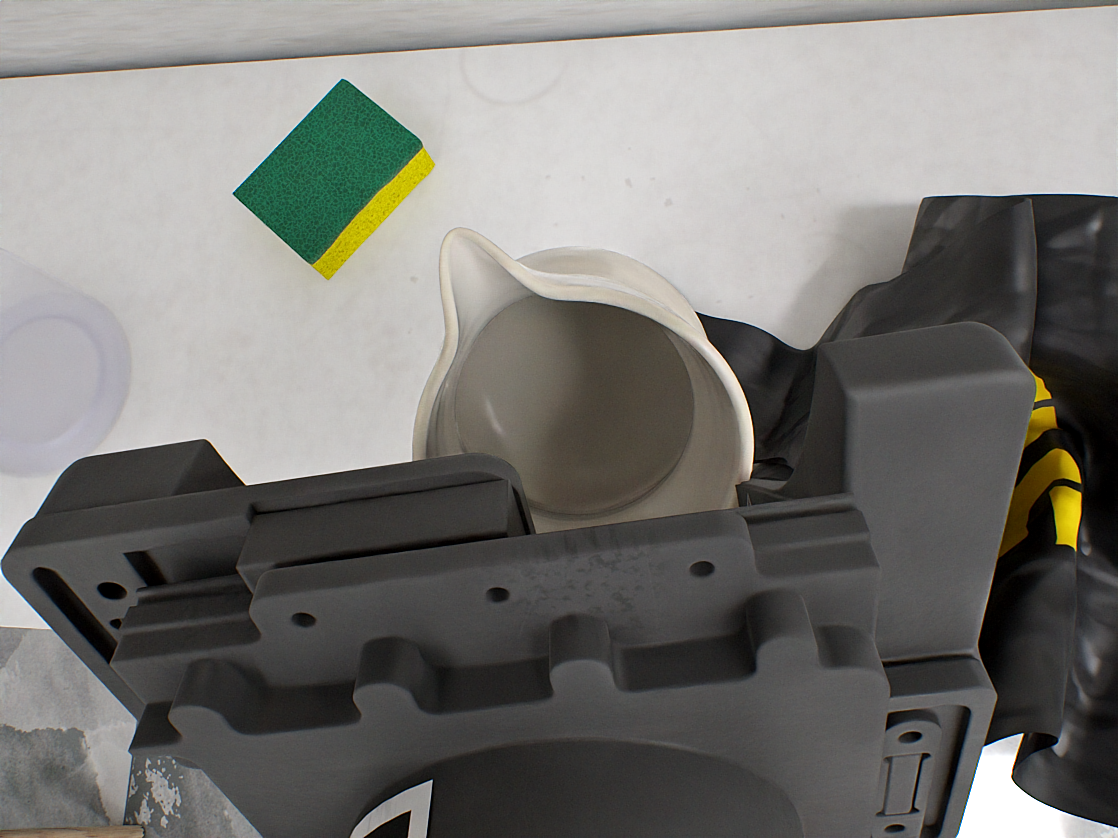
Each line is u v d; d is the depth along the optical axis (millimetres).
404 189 418
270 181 410
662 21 421
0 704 1058
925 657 121
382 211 417
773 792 96
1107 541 333
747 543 79
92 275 444
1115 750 307
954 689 116
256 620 85
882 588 112
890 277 377
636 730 89
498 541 83
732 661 86
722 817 87
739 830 88
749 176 397
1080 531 340
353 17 428
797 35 408
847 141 393
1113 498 329
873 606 85
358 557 88
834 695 86
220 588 96
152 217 445
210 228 438
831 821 103
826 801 100
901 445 95
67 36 452
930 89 392
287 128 443
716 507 189
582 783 86
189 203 443
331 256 409
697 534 79
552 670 82
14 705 1054
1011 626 275
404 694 85
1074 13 388
